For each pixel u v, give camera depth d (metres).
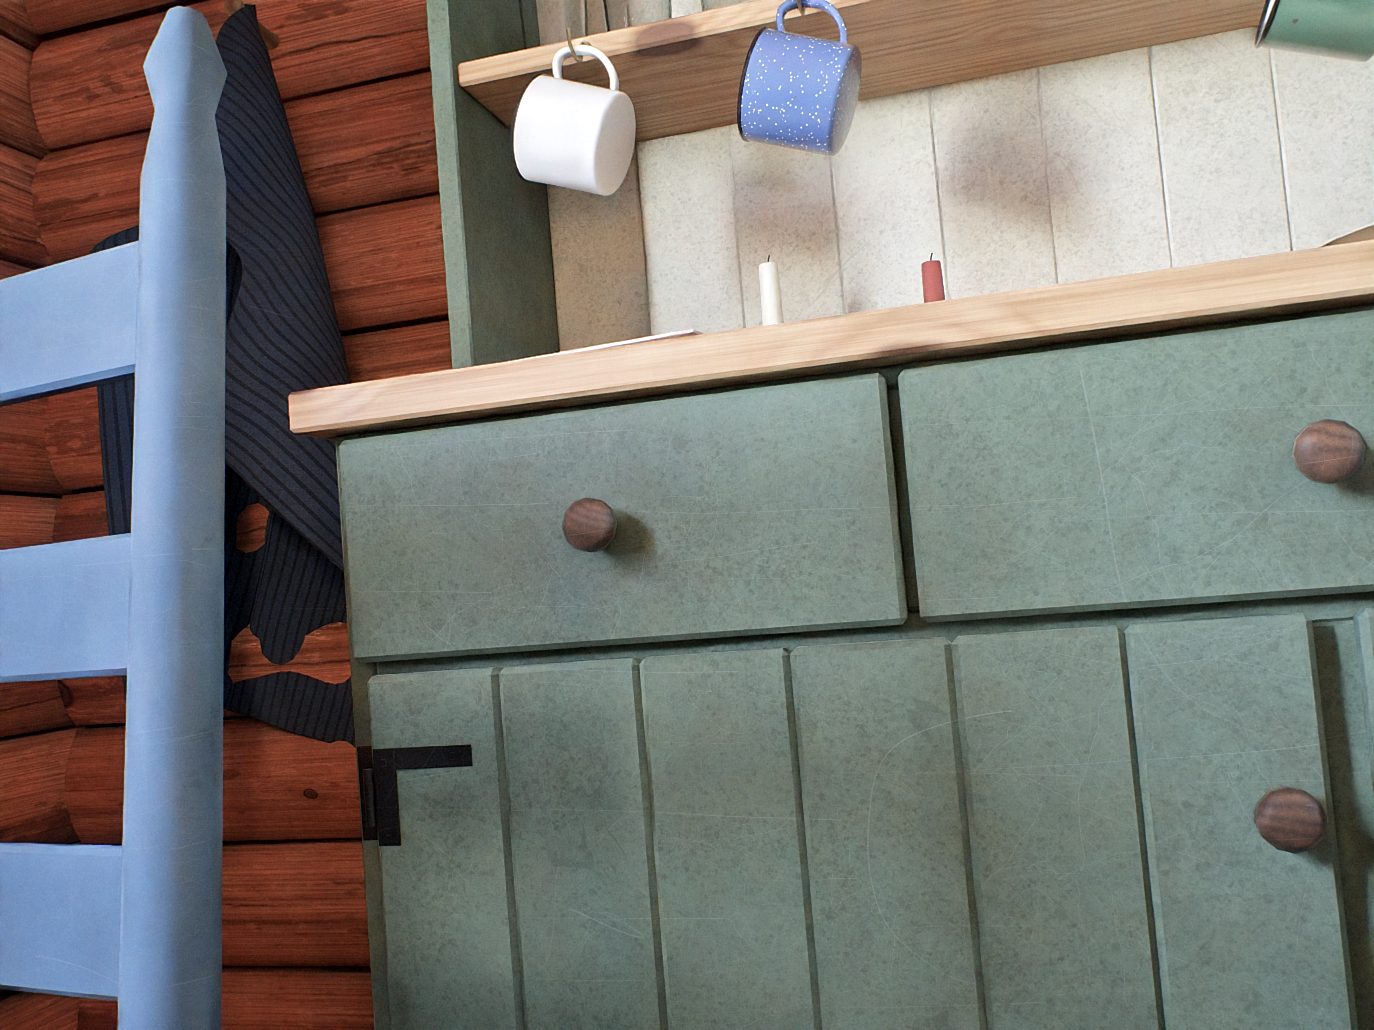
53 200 1.521
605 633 0.792
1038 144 1.161
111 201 1.499
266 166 1.314
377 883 0.854
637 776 0.783
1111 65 1.146
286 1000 1.403
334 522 1.244
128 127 1.527
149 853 0.444
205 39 0.506
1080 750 0.709
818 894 0.748
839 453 0.754
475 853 0.812
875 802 0.741
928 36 1.074
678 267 1.256
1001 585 0.725
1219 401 0.695
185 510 0.467
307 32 1.436
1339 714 0.692
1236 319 0.711
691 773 0.773
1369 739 0.677
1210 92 1.121
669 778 0.777
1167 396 0.703
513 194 1.205
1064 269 1.151
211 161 0.497
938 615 0.734
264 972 1.427
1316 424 0.656
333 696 1.397
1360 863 0.686
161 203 0.484
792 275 1.223
